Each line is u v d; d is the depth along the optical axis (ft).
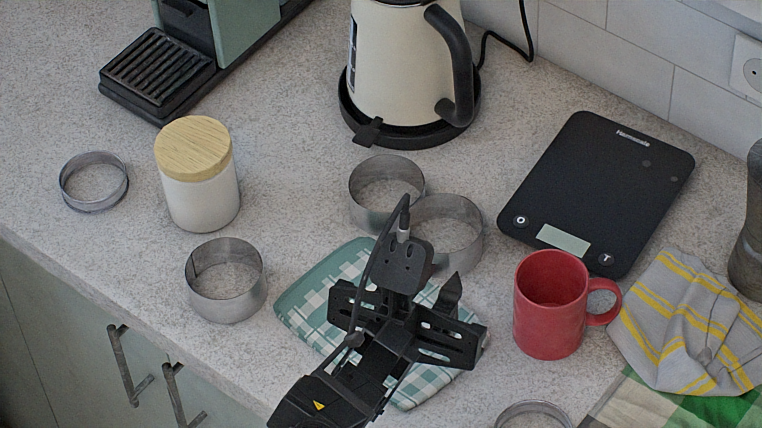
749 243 5.693
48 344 7.306
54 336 7.170
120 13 7.029
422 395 5.604
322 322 5.829
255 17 6.661
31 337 7.413
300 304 5.887
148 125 6.571
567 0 6.368
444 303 4.832
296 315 5.856
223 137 6.004
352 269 5.985
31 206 6.313
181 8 6.502
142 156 6.459
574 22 6.428
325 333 5.798
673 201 6.166
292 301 5.898
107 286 6.031
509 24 6.711
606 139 6.288
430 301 5.870
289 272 6.034
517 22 6.668
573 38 6.496
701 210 6.129
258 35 6.743
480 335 4.721
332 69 6.728
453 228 6.134
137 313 5.941
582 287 5.656
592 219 6.026
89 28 6.977
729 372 5.606
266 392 5.683
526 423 5.543
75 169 6.408
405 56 6.103
